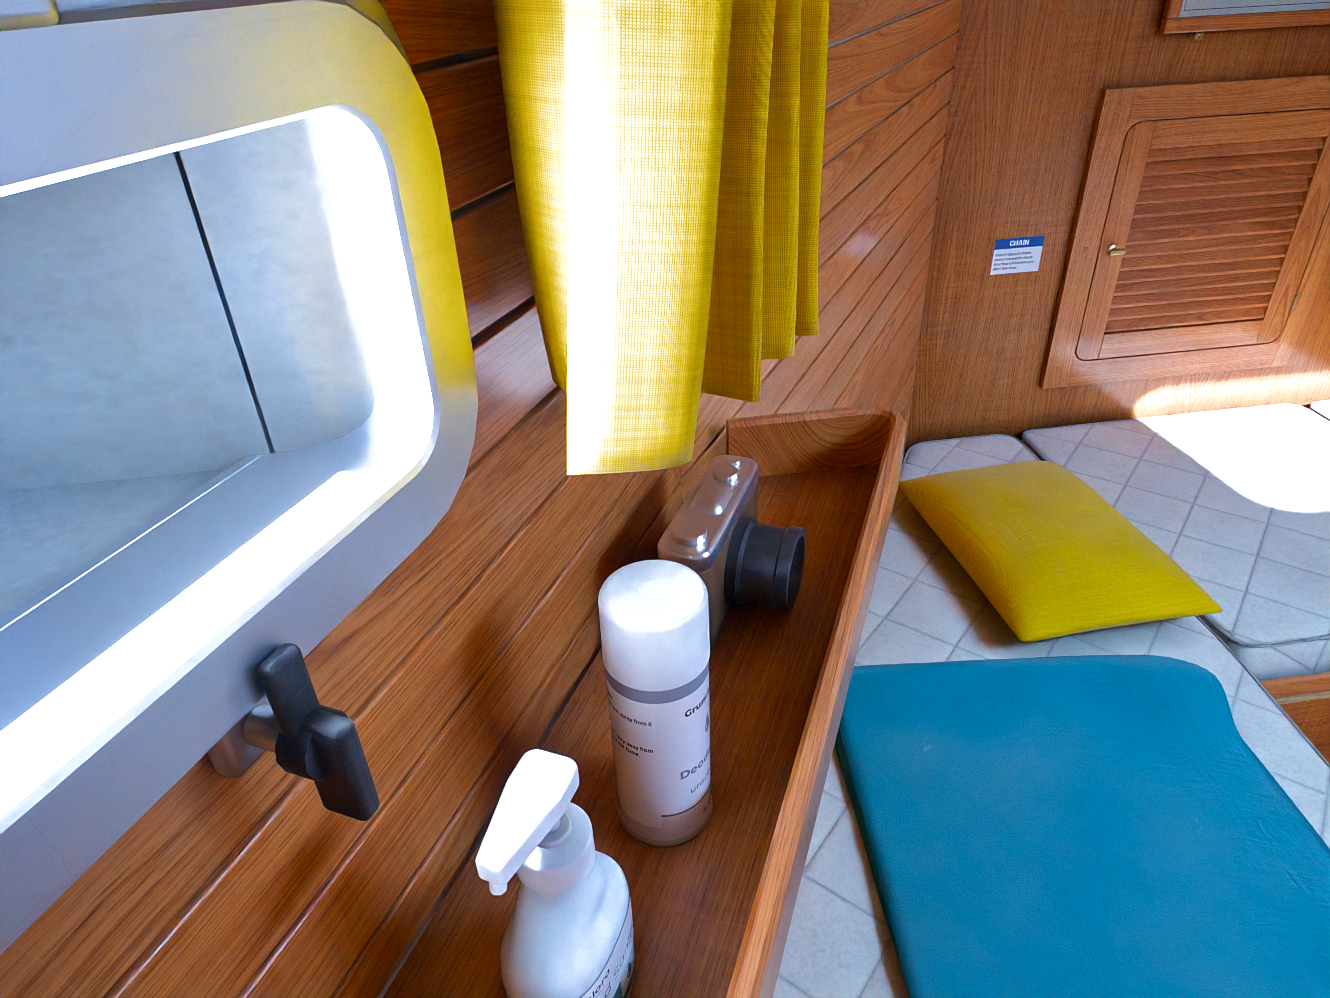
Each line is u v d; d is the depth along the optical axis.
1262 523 1.582
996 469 1.590
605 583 0.401
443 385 0.323
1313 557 1.494
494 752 0.472
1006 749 1.147
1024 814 1.064
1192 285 1.800
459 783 0.440
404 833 0.399
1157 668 1.183
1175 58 1.563
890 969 0.930
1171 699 1.163
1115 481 1.724
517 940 0.335
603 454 0.320
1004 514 1.450
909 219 1.416
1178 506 1.642
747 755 0.504
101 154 0.189
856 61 0.941
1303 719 1.408
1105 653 1.317
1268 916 0.946
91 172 0.189
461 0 0.341
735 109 0.306
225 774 0.279
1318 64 1.603
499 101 0.377
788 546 0.567
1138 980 0.895
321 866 0.345
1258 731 1.185
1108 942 0.929
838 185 0.974
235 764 0.277
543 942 0.331
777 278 0.387
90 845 0.213
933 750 1.151
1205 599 1.311
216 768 0.279
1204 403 1.974
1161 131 1.616
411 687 0.385
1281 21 1.526
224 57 0.213
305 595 0.271
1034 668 1.202
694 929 0.416
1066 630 1.280
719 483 0.601
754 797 0.479
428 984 0.399
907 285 1.525
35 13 0.170
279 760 0.268
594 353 0.302
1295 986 0.884
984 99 1.555
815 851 1.054
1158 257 1.763
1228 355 1.898
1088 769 1.113
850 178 1.016
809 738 0.442
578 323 0.296
